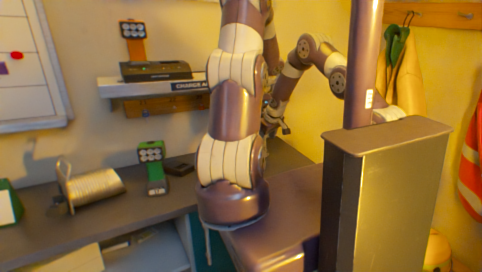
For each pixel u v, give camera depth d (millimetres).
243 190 519
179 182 1114
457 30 1275
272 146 1460
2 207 850
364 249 453
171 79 1064
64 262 967
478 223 1355
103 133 1127
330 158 421
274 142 1507
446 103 1375
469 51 1249
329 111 1770
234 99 512
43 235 833
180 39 1183
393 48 1278
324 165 438
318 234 527
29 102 971
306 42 829
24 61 936
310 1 1473
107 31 1043
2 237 820
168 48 1168
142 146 962
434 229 1419
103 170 976
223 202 505
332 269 468
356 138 426
